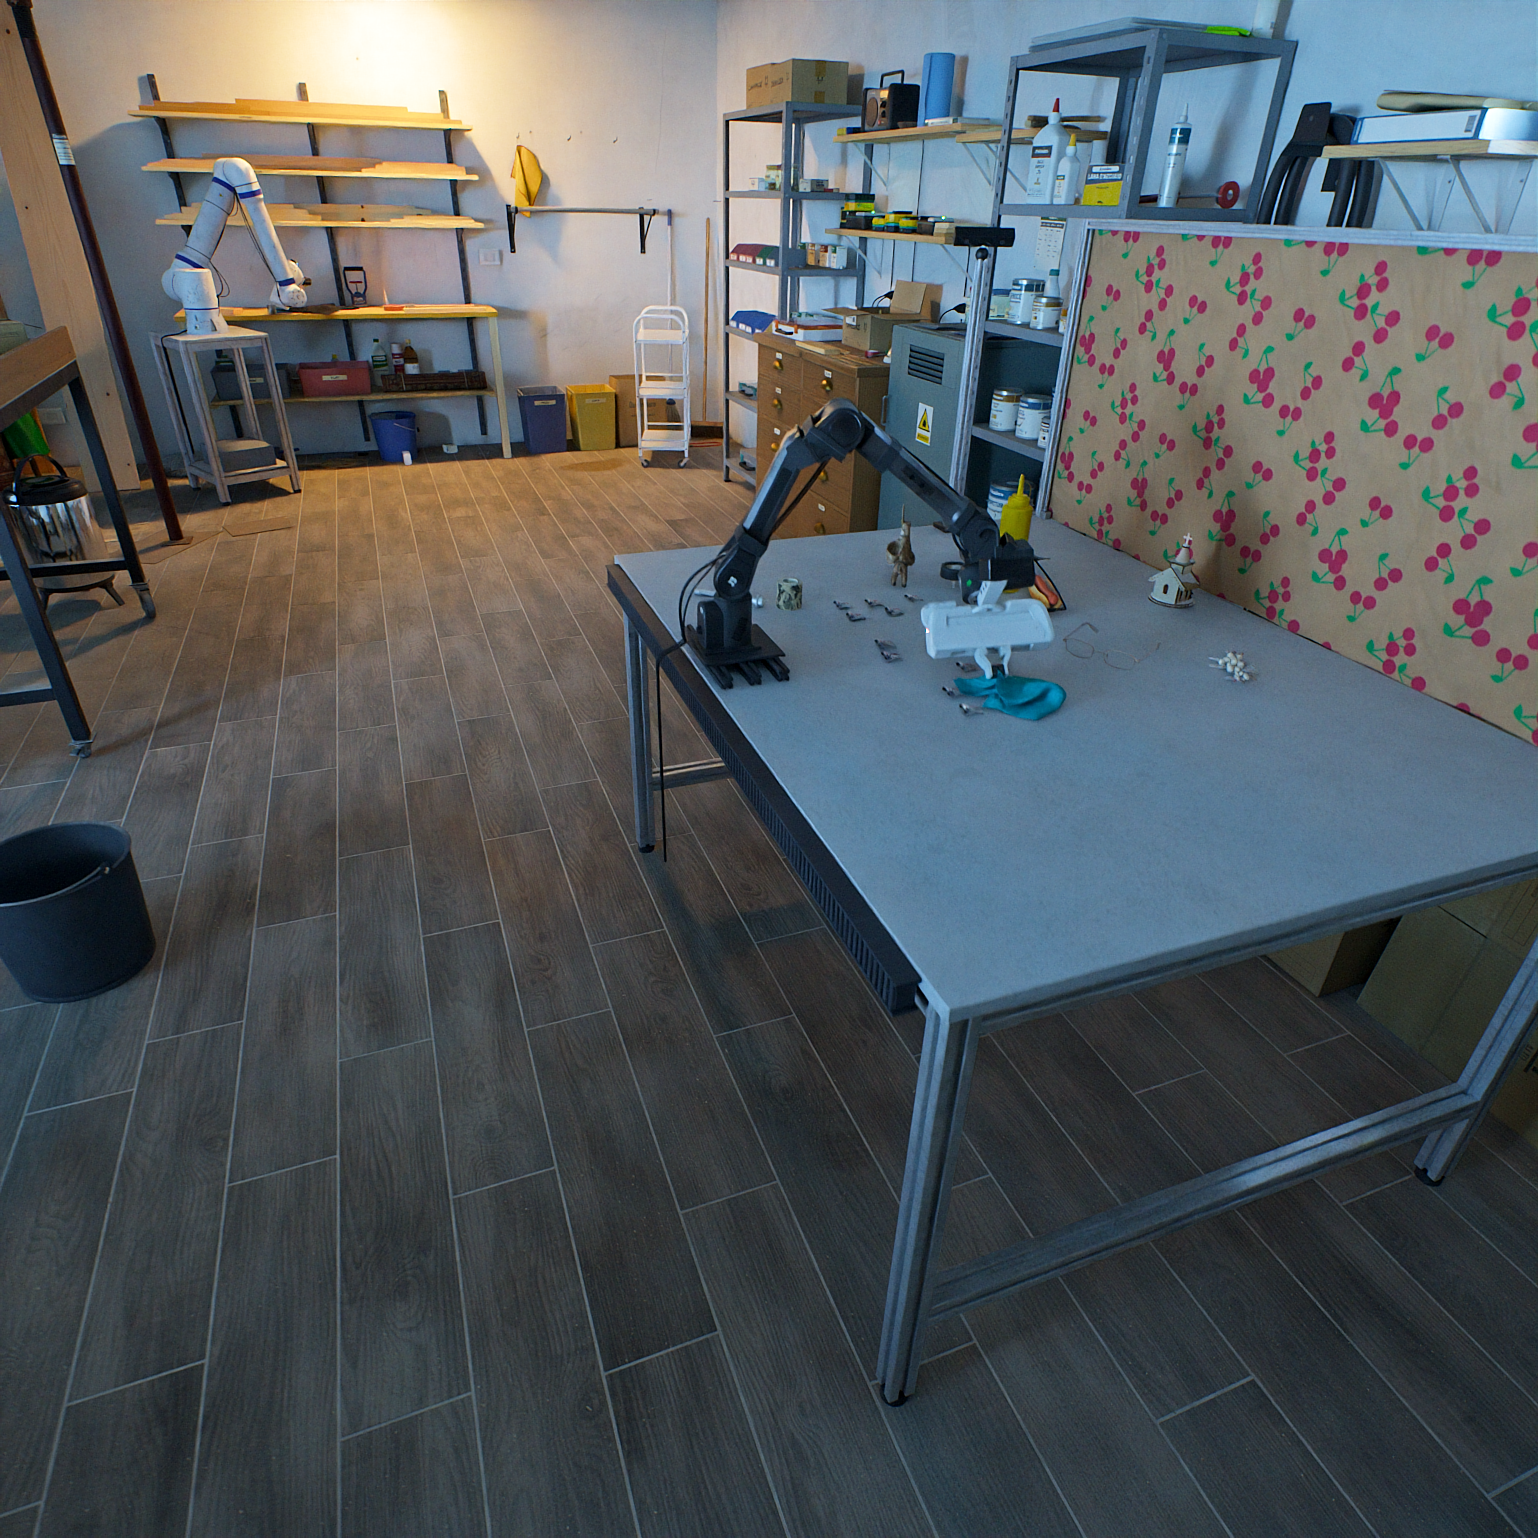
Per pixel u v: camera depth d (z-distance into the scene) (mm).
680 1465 1273
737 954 2135
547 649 3546
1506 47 1980
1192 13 2673
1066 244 3286
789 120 4168
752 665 1570
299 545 4522
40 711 3054
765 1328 1429
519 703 3166
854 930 1051
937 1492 1252
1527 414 1371
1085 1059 1893
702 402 6814
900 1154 1695
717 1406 1336
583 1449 1287
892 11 4024
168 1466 1260
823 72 4196
